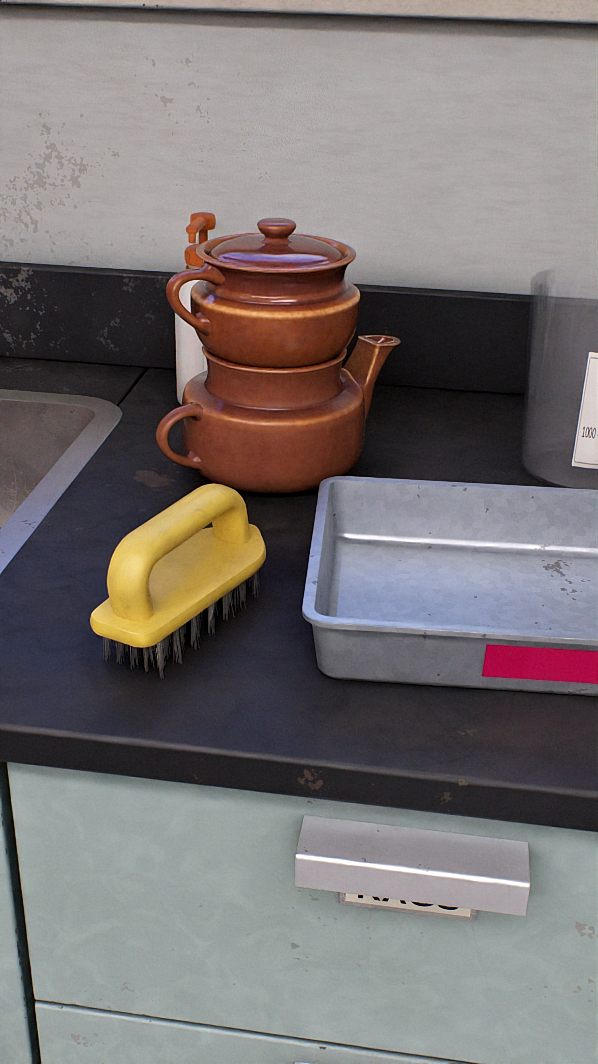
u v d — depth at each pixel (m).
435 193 1.101
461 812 0.631
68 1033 0.789
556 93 1.045
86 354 1.208
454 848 0.646
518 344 1.134
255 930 0.717
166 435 0.904
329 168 1.105
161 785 0.674
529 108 1.054
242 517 0.768
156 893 0.715
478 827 0.653
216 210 1.140
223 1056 0.776
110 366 1.207
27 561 0.825
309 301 0.868
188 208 1.143
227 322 0.867
